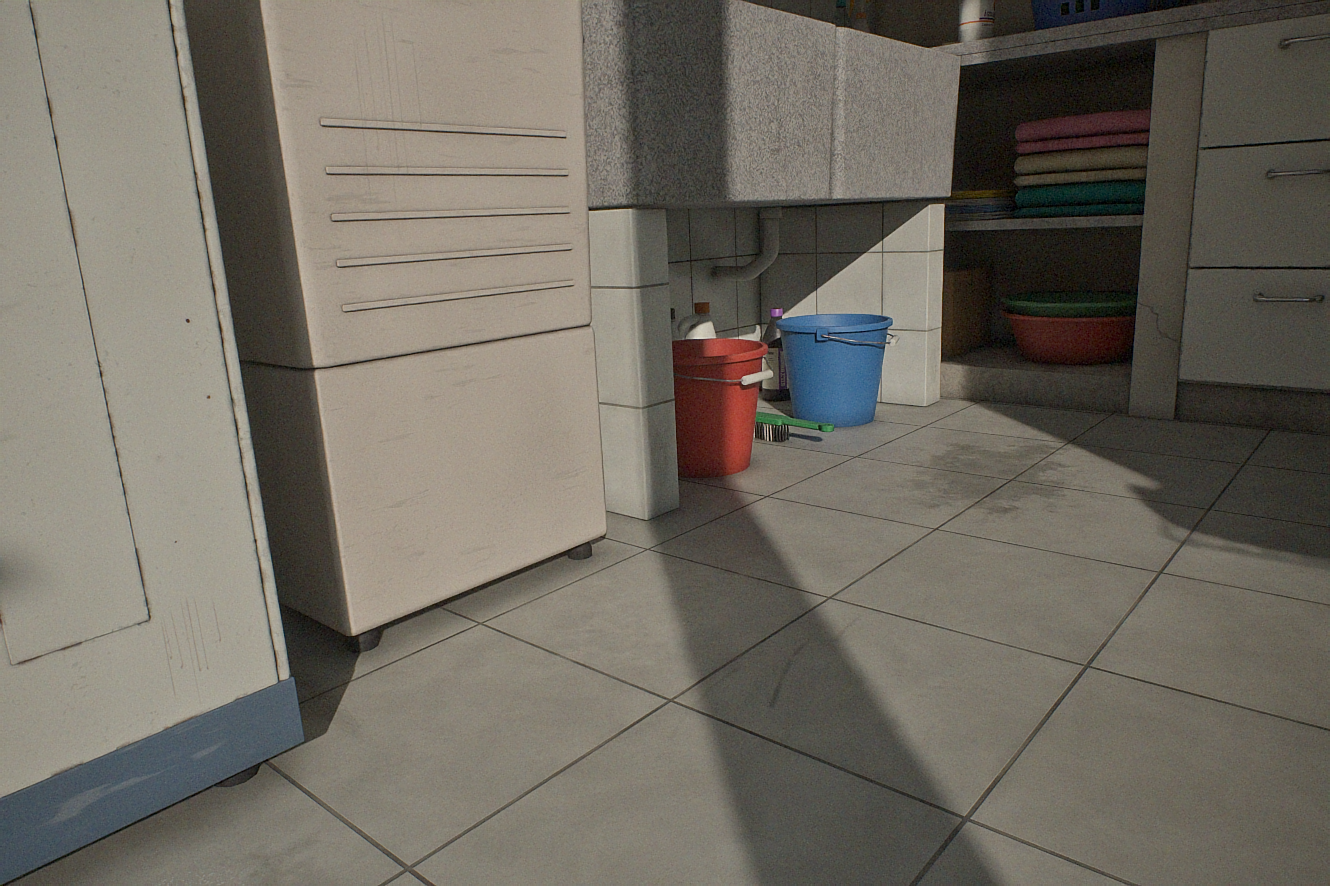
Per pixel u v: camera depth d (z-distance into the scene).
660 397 1.537
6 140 0.627
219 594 0.785
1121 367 2.278
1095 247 2.619
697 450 1.775
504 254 1.170
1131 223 2.092
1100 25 1.988
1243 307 1.928
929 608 1.160
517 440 1.235
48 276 0.657
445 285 1.110
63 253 0.662
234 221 1.025
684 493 1.702
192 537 0.761
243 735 0.815
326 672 1.065
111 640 0.722
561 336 1.273
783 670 1.019
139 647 0.739
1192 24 1.875
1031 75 2.588
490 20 1.102
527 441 1.249
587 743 0.893
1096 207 2.218
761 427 2.079
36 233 0.648
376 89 1.002
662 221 1.485
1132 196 2.161
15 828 0.683
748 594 1.230
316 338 0.994
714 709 0.945
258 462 1.134
